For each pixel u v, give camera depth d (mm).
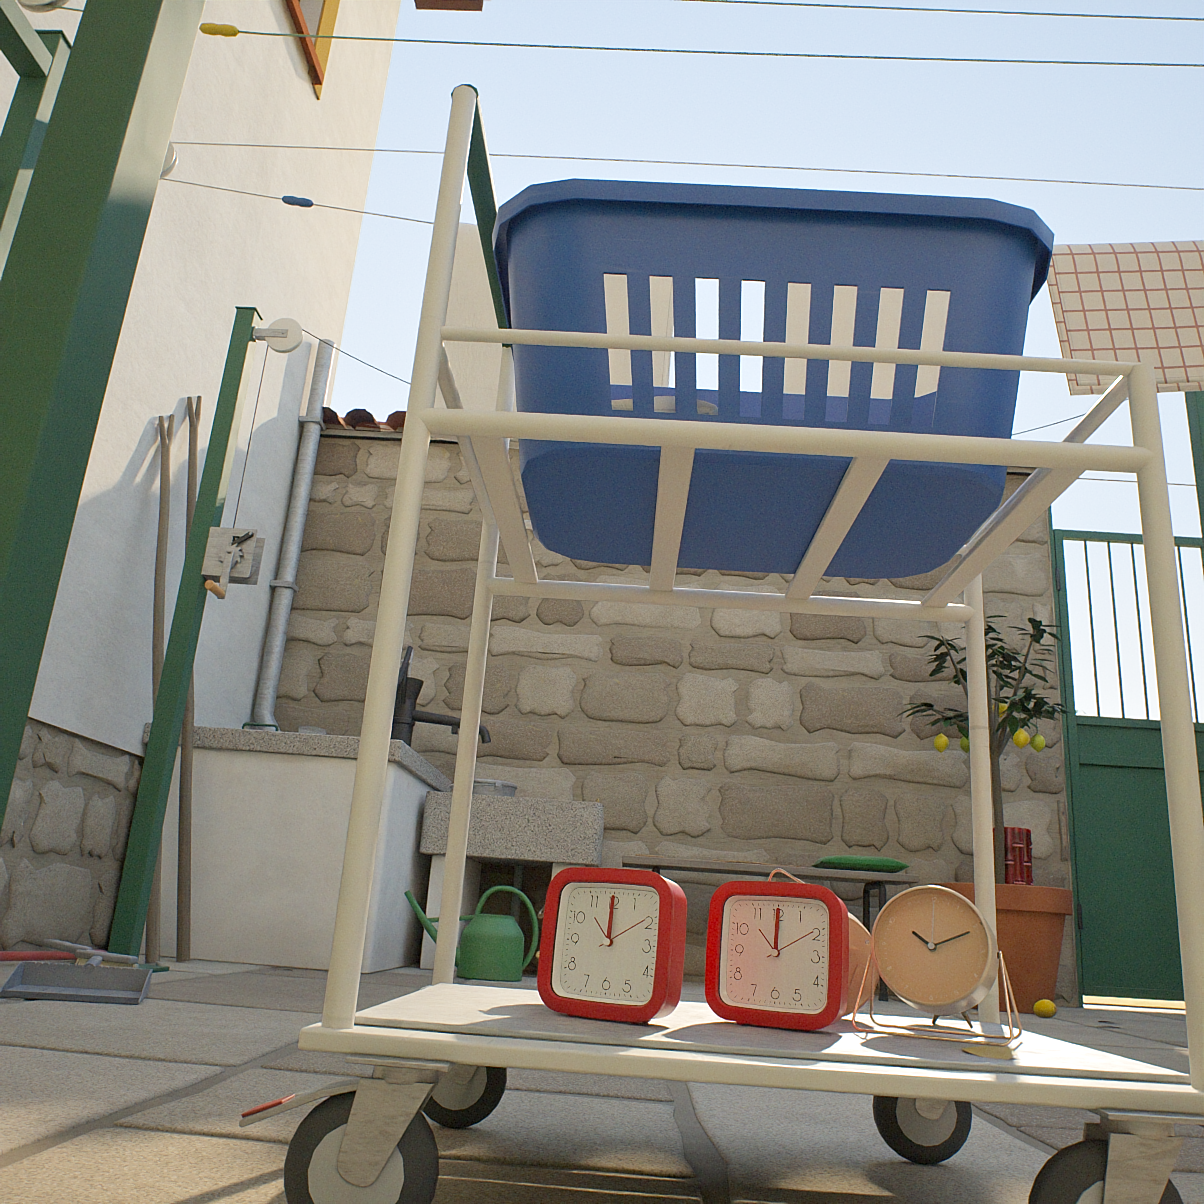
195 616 2822
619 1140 1032
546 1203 786
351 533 4636
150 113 745
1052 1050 788
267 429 4280
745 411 1232
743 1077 644
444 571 4574
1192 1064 656
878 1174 957
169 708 2732
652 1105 1245
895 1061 681
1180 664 728
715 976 853
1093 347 2003
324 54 4632
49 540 653
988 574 4509
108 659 3090
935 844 4165
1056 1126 1276
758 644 4448
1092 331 2014
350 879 696
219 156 3636
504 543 1080
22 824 2692
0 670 610
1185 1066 2053
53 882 2856
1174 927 4076
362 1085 648
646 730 4344
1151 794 4240
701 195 896
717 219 907
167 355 3348
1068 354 2041
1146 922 4085
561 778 4281
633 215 910
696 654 4429
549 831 3651
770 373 881
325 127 4753
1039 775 4235
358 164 5308
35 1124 897
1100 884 4135
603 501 973
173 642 2789
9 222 1892
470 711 1156
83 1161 793
